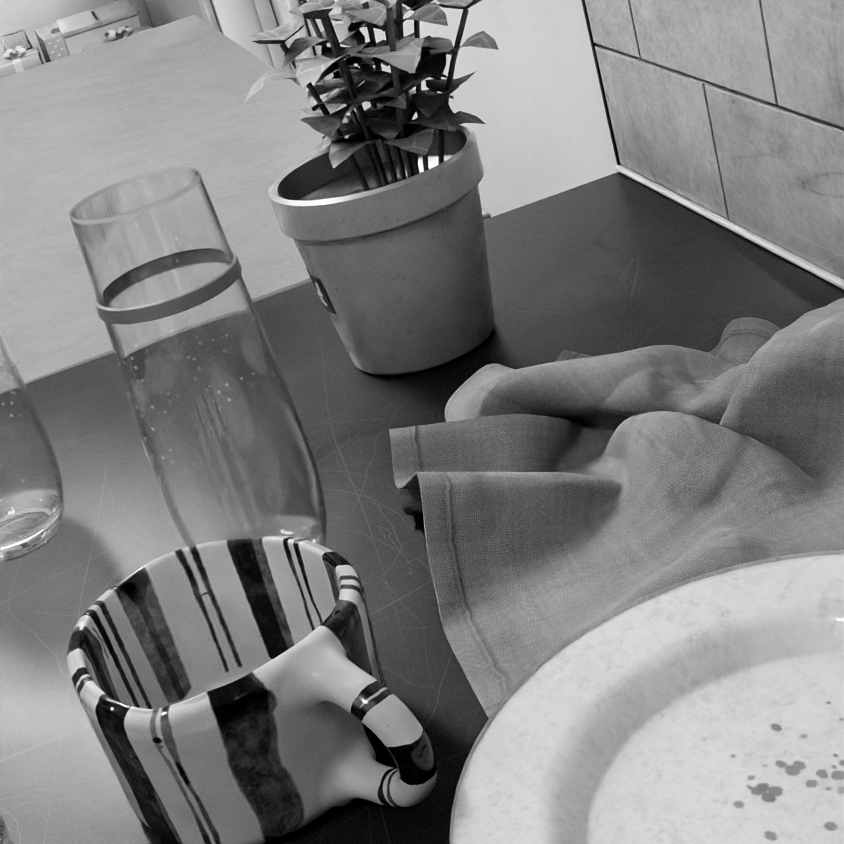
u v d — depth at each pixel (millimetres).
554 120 1032
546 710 436
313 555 477
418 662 507
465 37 1173
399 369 721
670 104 803
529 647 494
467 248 704
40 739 526
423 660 507
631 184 885
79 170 1376
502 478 546
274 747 425
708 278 731
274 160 1221
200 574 494
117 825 471
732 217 778
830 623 445
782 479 530
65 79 1839
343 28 687
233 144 1308
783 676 440
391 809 443
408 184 668
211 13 2707
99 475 714
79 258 1116
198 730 415
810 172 674
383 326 707
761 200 736
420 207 673
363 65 719
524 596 522
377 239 680
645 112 842
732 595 462
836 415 534
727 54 713
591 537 545
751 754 414
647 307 720
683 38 755
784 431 543
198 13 3009
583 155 999
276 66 2736
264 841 439
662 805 405
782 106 678
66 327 979
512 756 422
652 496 545
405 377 721
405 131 681
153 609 490
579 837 399
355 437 677
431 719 477
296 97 1408
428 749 413
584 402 590
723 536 506
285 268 968
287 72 689
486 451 577
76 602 608
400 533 588
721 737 423
